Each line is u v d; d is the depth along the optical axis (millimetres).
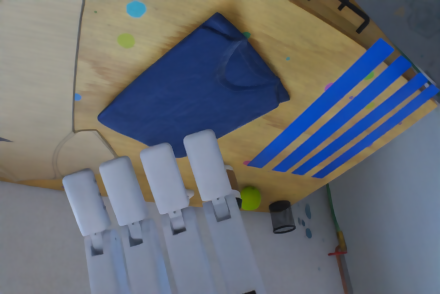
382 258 878
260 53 380
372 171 996
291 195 874
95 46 335
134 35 331
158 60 349
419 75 431
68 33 305
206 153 109
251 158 640
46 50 319
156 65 353
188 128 498
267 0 306
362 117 538
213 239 107
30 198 651
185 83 396
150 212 809
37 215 639
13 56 313
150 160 108
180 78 384
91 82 388
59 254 618
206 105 451
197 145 109
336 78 434
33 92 377
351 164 728
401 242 823
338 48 378
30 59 324
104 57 353
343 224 1084
